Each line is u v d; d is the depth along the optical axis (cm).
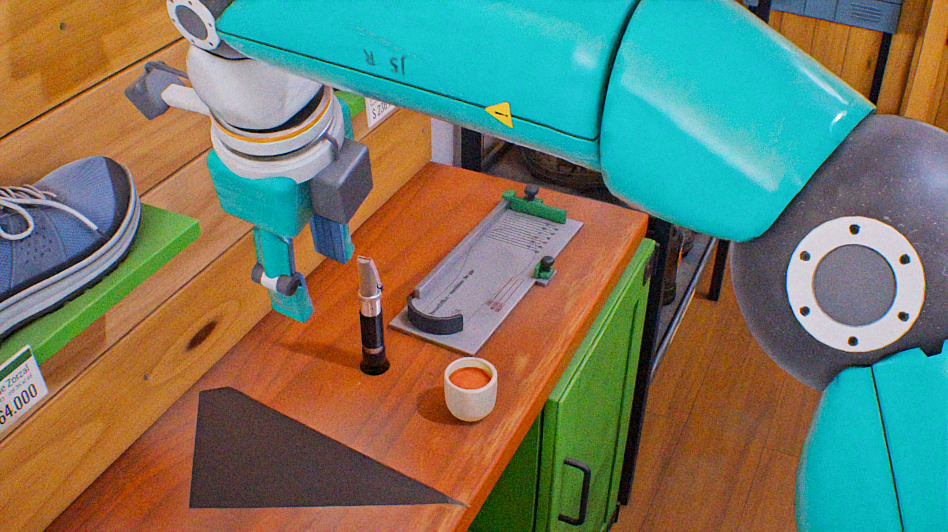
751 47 28.4
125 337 98.3
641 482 204.1
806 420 219.6
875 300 25.7
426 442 105.1
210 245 108.1
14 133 77.8
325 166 48.3
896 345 25.8
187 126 98.9
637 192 30.2
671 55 28.4
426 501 97.9
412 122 147.8
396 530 94.8
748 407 223.5
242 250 114.3
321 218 58.8
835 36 315.6
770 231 27.7
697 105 28.0
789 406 223.6
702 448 212.5
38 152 80.6
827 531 28.3
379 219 143.0
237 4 37.0
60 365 89.8
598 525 173.0
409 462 102.6
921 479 25.9
